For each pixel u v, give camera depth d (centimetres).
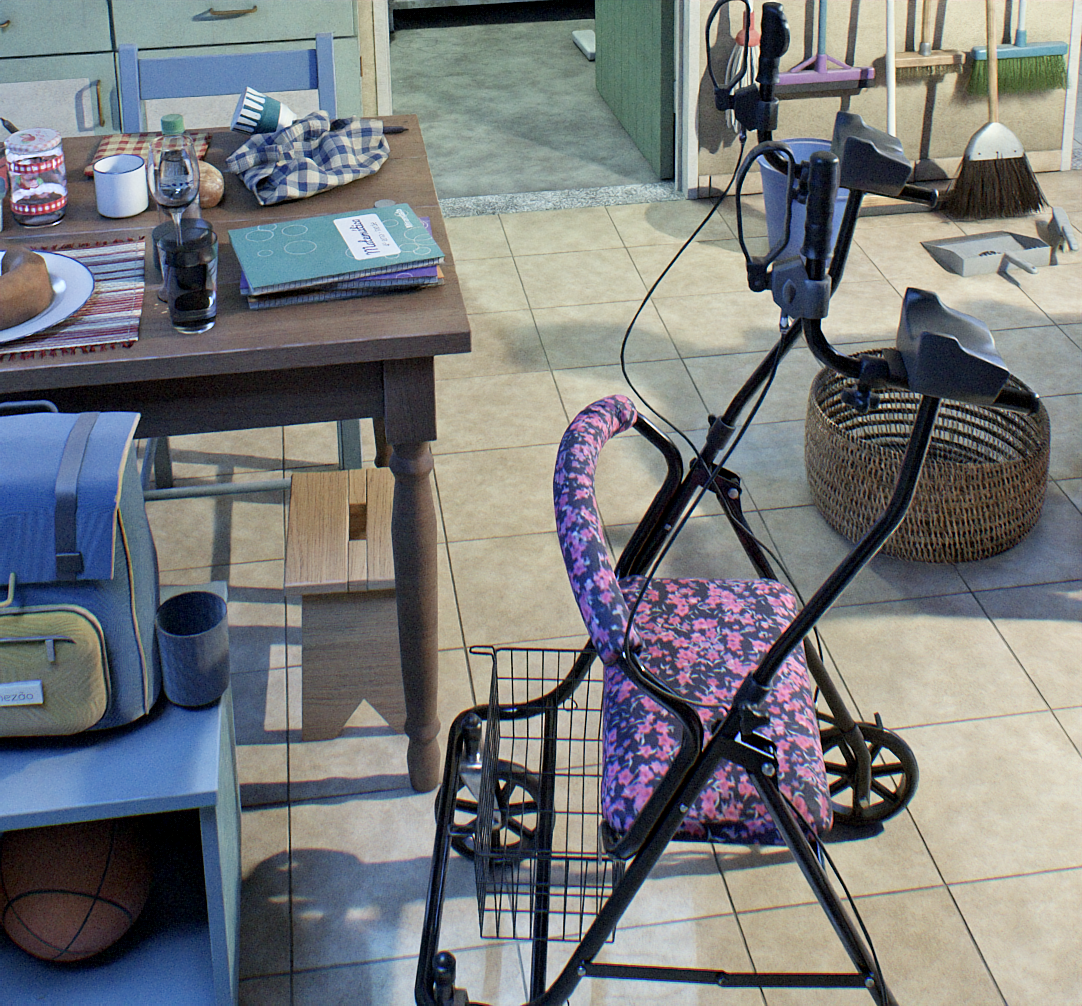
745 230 428.5
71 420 188.4
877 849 227.5
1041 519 301.7
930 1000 204.1
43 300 220.9
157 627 188.3
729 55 439.3
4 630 177.6
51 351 211.5
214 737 186.7
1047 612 276.0
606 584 169.4
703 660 194.4
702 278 401.6
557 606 280.4
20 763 183.4
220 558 295.7
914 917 216.2
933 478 282.4
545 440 331.6
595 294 394.5
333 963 211.3
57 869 194.9
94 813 177.5
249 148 268.5
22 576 177.3
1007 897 219.0
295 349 212.2
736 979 172.7
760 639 198.3
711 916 217.4
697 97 441.0
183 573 291.6
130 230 248.4
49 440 183.0
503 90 540.2
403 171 268.9
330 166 264.7
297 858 228.2
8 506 175.1
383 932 215.8
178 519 307.7
